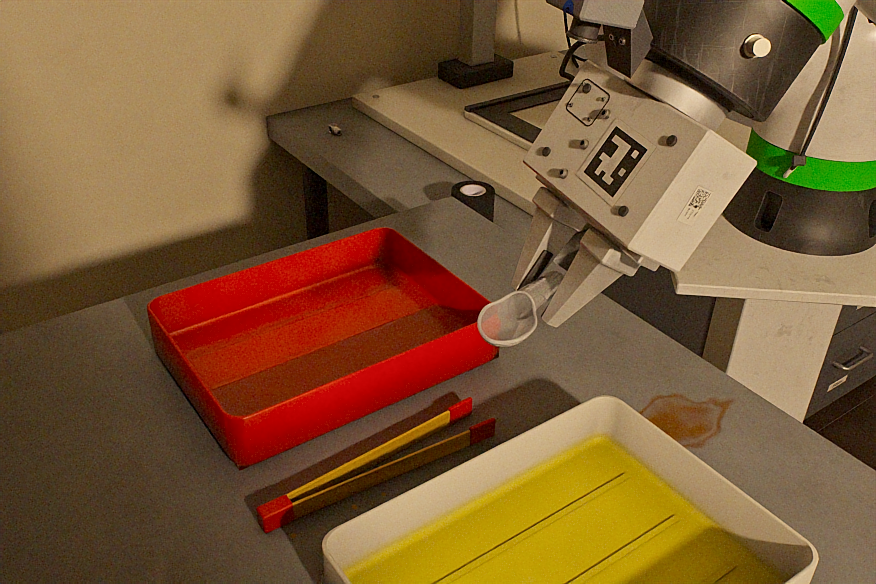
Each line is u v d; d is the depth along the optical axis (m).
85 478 0.581
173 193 1.374
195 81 1.309
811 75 0.747
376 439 0.618
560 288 0.506
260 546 0.535
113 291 1.393
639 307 1.930
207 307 0.714
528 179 1.166
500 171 1.186
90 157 1.268
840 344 1.812
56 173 1.250
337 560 0.499
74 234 1.309
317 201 1.444
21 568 0.518
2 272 1.271
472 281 0.800
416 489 0.514
